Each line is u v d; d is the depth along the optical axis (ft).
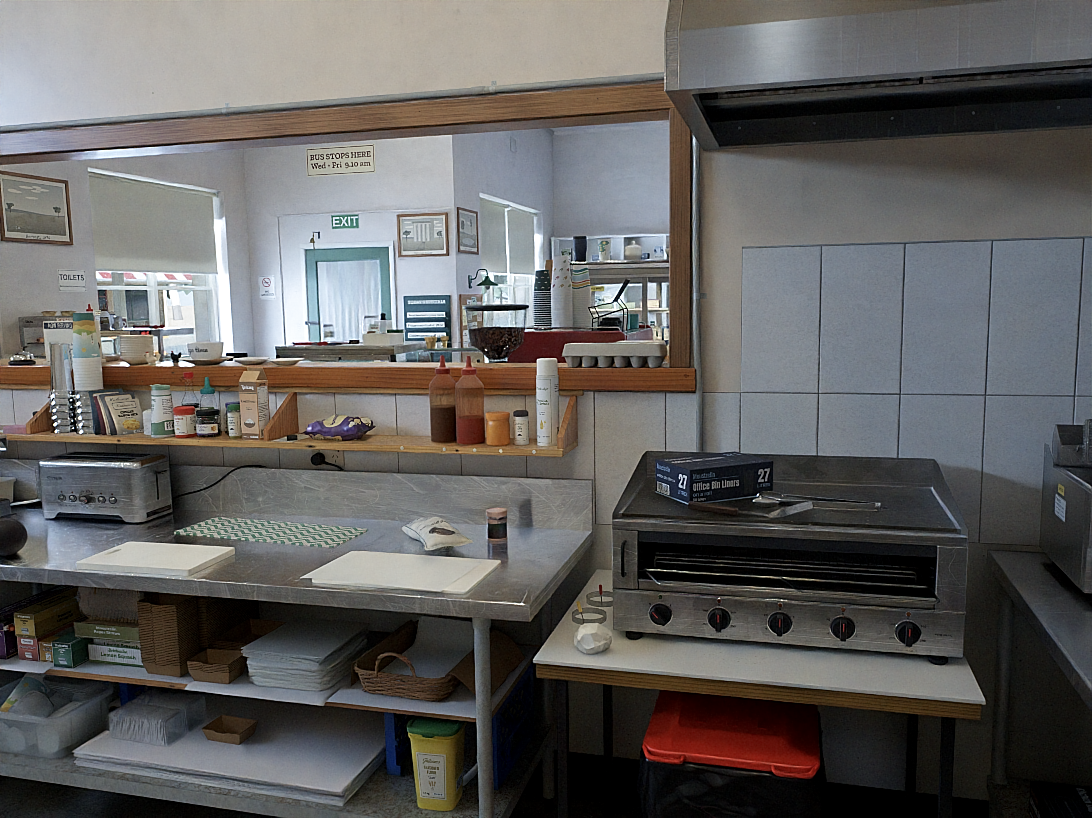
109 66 9.967
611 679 6.767
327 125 9.325
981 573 8.281
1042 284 7.831
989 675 8.376
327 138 9.622
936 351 8.121
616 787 9.473
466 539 8.425
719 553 8.095
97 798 9.770
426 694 7.809
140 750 8.561
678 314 8.639
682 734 6.878
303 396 9.839
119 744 8.684
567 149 42.241
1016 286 7.886
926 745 8.606
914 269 8.081
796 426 8.522
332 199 31.460
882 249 8.129
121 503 9.636
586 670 6.810
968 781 8.547
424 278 30.949
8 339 22.657
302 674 8.054
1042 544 7.827
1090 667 5.583
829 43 5.636
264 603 10.330
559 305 11.958
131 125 9.922
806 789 6.469
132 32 9.840
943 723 6.486
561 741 7.280
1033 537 8.108
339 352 19.715
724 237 8.495
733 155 8.380
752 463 7.823
